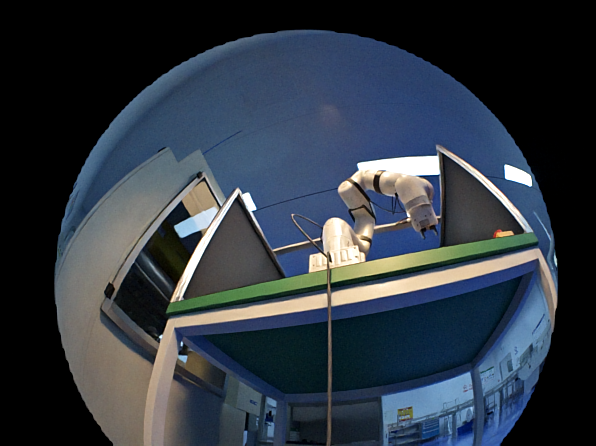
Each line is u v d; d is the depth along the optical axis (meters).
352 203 0.721
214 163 2.175
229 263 0.817
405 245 2.972
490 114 0.902
